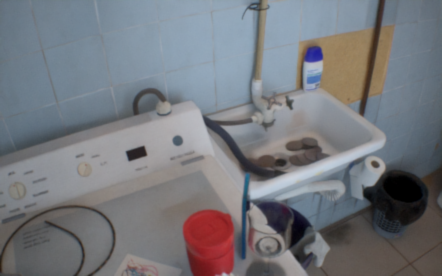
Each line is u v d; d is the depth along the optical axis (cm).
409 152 193.9
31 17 80.4
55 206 84.4
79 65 92.8
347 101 148.2
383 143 107.2
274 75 123.4
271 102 112.3
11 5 76.5
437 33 150.4
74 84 95.0
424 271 167.4
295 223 150.0
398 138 180.4
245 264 71.1
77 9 84.7
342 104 122.7
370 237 187.2
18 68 85.5
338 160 101.2
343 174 174.2
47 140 99.8
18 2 77.0
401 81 156.4
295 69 125.9
